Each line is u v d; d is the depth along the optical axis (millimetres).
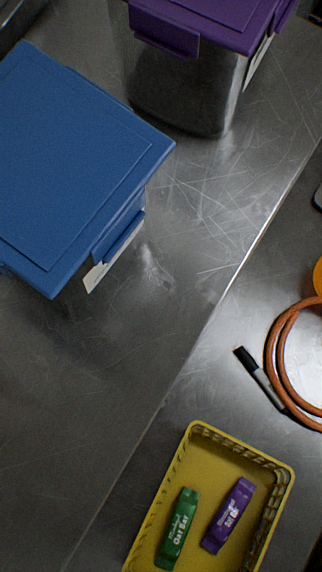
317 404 1122
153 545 1056
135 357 538
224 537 1041
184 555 1052
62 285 394
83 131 419
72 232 400
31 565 495
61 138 418
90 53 618
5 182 409
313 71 613
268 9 446
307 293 1176
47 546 499
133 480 1087
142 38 468
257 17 444
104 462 515
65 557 497
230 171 585
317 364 1141
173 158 588
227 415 1117
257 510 1071
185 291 554
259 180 582
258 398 1125
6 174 411
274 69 613
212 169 585
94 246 400
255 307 1169
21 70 431
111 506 1076
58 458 516
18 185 409
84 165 413
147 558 1051
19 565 495
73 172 411
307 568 1462
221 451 1096
